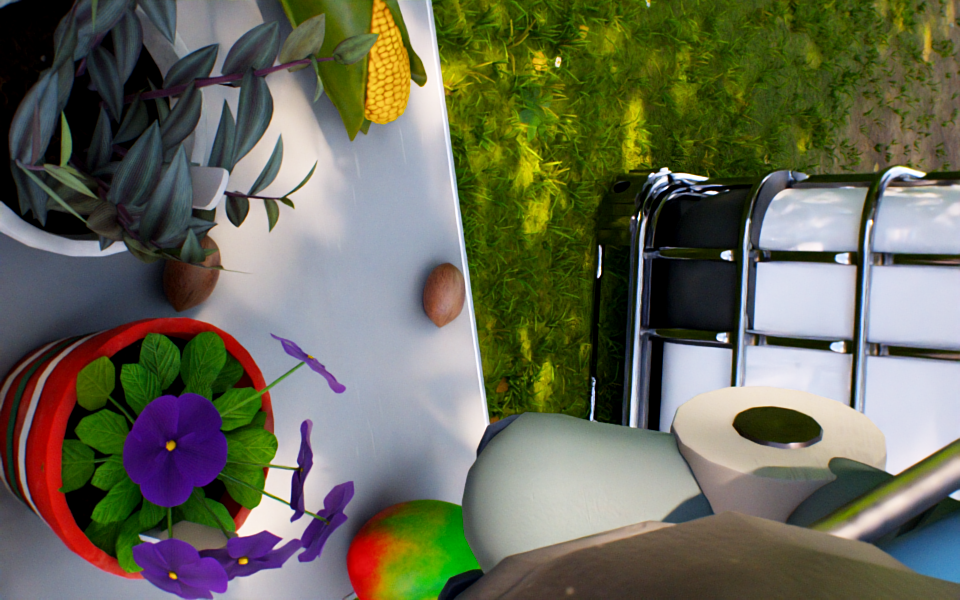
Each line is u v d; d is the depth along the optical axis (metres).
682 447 0.122
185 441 0.389
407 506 0.635
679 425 0.126
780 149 2.656
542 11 1.898
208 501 0.460
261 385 0.487
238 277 0.579
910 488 0.052
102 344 0.428
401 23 0.583
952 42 3.620
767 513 0.116
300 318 0.614
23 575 0.495
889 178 1.745
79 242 0.417
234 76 0.417
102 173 0.411
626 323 1.984
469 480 0.130
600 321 2.087
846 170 2.980
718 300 1.900
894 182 1.821
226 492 0.492
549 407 1.974
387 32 0.576
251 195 0.428
